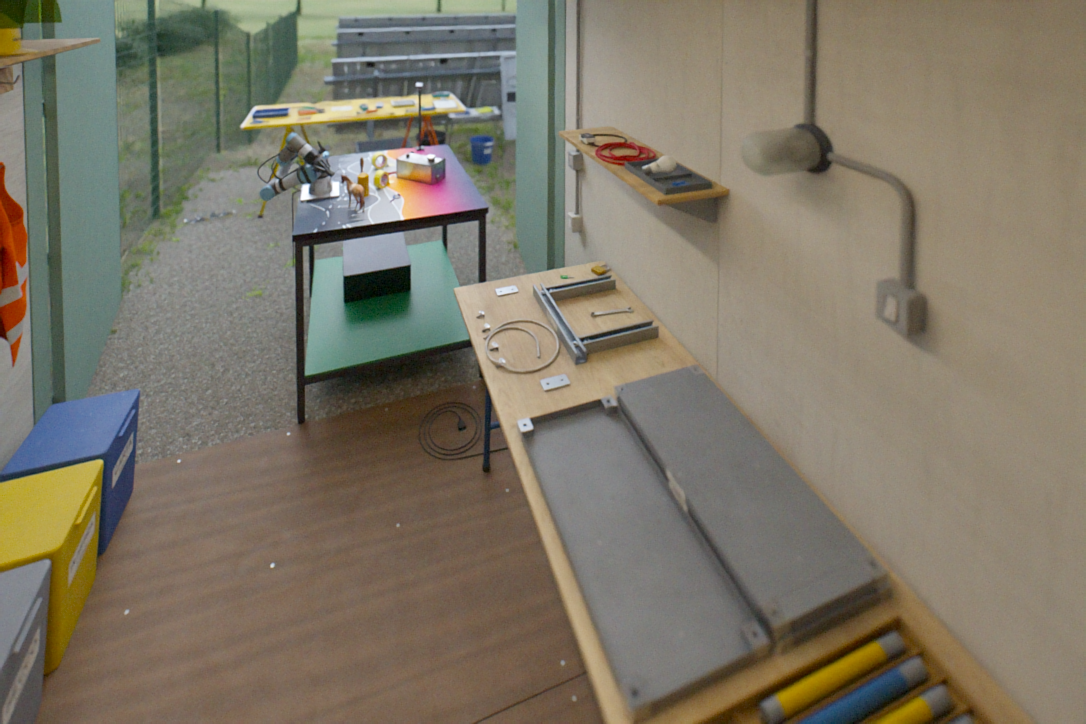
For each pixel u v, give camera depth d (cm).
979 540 95.1
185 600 168.8
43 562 145.2
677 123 180.5
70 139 234.7
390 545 185.4
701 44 167.9
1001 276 91.5
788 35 135.0
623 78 215.2
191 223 431.4
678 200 150.4
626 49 212.6
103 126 290.8
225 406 246.3
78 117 246.7
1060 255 83.9
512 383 160.1
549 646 157.2
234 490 205.3
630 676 92.4
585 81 249.2
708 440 134.7
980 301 94.6
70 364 229.6
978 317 94.9
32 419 204.0
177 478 210.3
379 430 232.9
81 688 147.7
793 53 133.5
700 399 148.0
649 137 197.2
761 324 144.7
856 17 117.0
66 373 224.3
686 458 129.6
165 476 211.1
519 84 387.3
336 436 229.8
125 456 195.5
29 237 202.6
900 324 103.4
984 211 93.9
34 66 206.8
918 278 104.8
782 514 116.0
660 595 104.6
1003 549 91.6
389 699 145.5
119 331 299.1
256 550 183.7
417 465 216.1
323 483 208.2
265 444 225.8
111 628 161.5
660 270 191.1
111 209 305.2
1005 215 90.9
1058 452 84.4
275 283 346.9
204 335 295.8
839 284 121.7
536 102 321.2
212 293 335.7
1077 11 81.7
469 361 275.7
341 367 241.5
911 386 106.3
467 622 163.1
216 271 361.2
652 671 93.1
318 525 192.1
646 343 177.9
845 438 120.6
